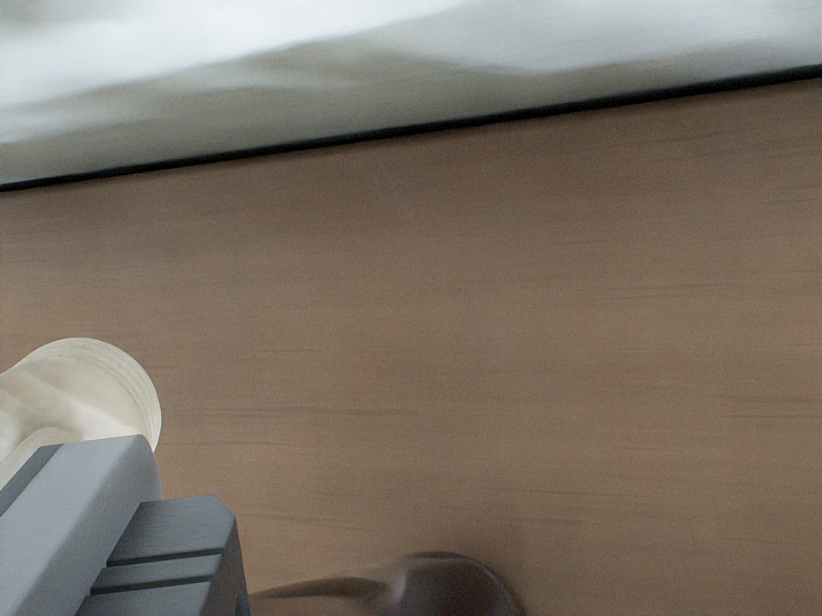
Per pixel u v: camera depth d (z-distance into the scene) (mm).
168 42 204
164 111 270
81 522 79
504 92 262
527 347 281
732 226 252
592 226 271
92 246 365
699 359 257
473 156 288
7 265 388
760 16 201
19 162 343
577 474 274
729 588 254
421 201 297
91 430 153
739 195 251
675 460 261
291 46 210
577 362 273
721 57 233
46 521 78
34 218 380
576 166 273
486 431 287
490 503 287
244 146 328
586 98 273
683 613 260
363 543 309
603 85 258
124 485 89
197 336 341
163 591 77
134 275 355
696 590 259
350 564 311
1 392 152
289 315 321
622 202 266
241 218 330
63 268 372
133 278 355
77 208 368
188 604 75
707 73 249
